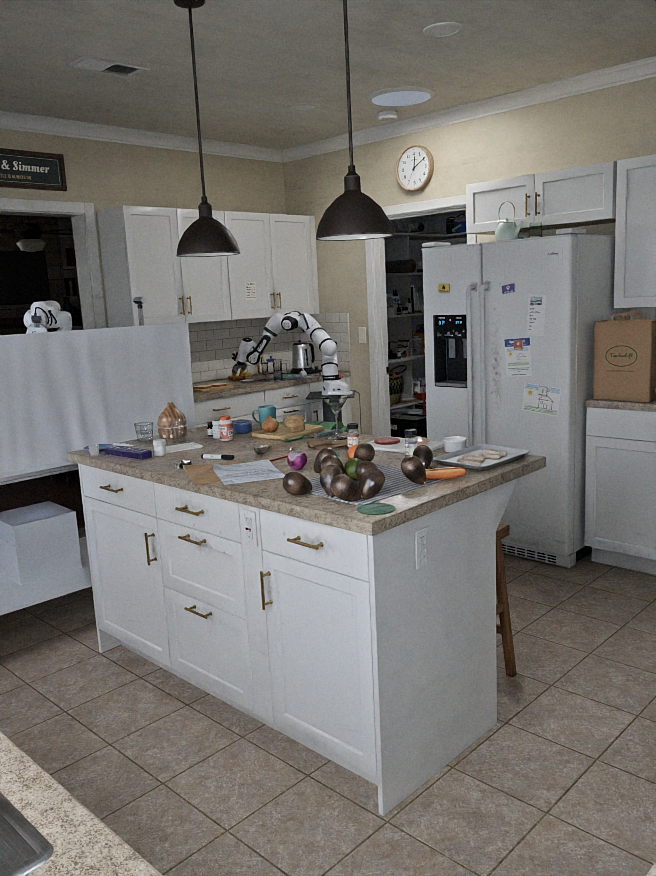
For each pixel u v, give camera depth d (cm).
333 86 417.7
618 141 416.6
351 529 203.8
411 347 696.3
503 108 459.6
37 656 330.9
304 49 352.7
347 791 231.0
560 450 386.4
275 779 238.4
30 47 331.9
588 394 393.9
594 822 212.6
